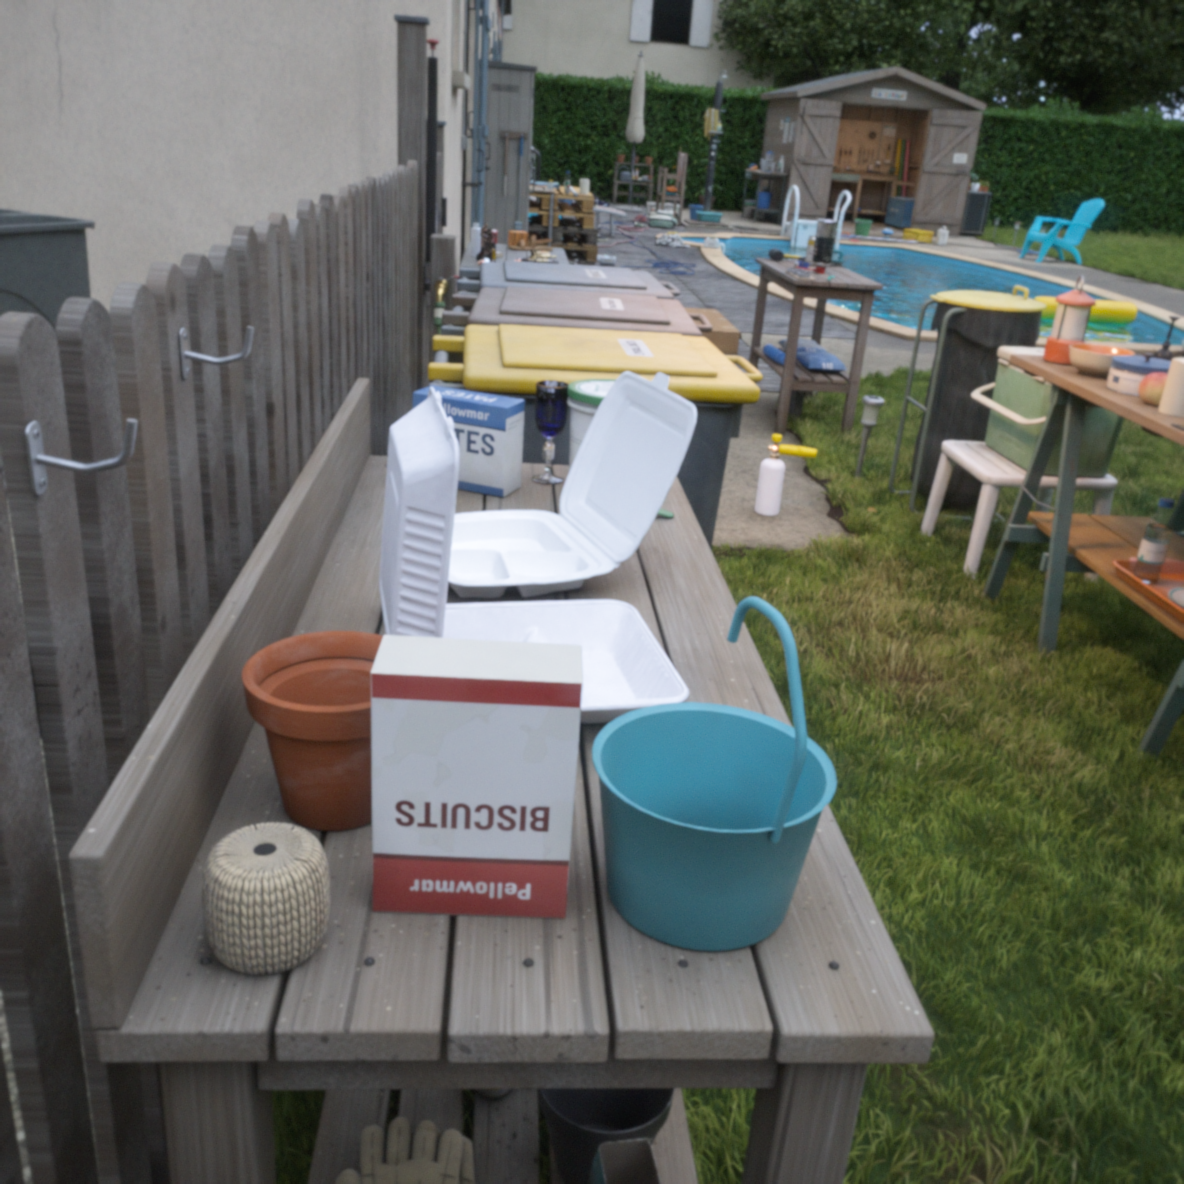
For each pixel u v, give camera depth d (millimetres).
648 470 1318
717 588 1330
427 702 689
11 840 748
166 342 1055
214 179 5025
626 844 721
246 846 689
